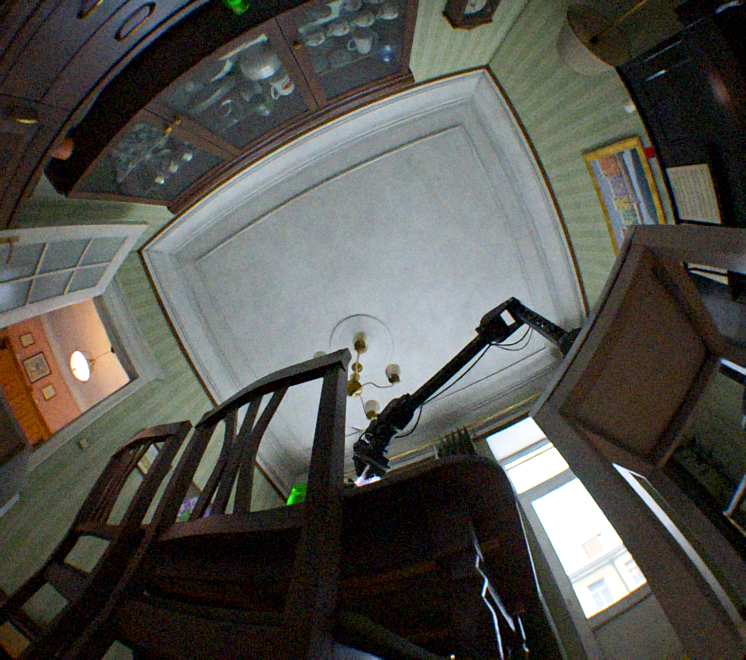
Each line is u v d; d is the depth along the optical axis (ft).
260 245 9.381
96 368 10.749
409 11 2.628
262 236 9.307
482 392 10.582
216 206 8.730
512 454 9.792
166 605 0.700
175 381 8.198
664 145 2.338
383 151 8.605
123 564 1.638
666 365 1.071
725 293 2.209
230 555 1.641
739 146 0.902
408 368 10.367
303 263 9.528
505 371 10.373
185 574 1.488
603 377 1.083
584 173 5.815
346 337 10.032
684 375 1.088
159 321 8.428
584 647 2.656
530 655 2.574
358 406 10.759
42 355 9.294
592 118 4.440
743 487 1.604
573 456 0.821
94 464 4.228
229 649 0.452
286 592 1.668
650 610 2.415
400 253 9.421
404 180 8.839
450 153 8.572
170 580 1.960
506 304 2.738
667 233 0.730
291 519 0.961
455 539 1.188
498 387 10.532
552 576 4.929
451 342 10.120
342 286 9.702
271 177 8.636
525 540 1.670
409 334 10.068
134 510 1.318
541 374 10.302
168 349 8.422
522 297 9.697
